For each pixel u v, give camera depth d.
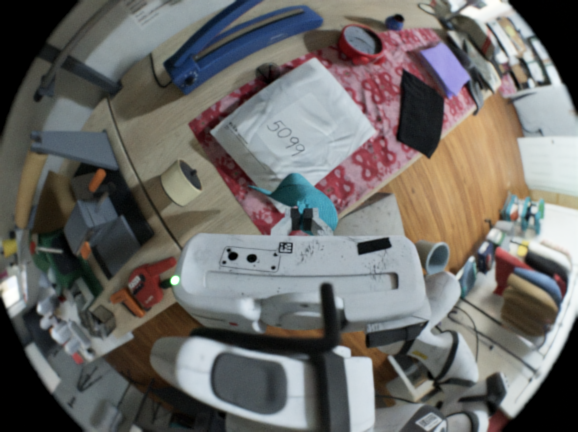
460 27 0.380
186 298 0.112
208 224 0.461
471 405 0.113
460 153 1.463
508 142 1.566
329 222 0.230
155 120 0.406
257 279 0.138
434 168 1.446
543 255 0.576
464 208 1.550
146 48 0.344
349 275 0.138
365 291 0.129
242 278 0.138
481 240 1.661
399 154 0.484
